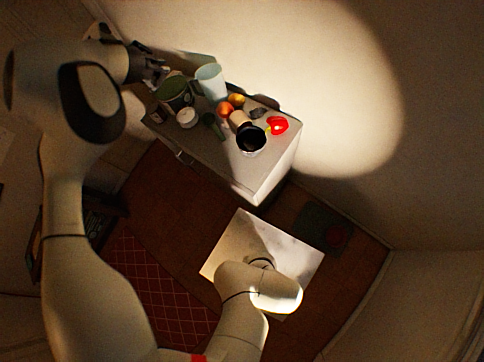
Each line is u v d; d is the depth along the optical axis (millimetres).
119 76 204
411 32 173
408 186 543
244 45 533
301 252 747
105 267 140
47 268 100
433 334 325
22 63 64
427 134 327
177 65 920
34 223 938
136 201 1692
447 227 467
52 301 73
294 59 473
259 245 789
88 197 1437
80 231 175
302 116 710
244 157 726
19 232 800
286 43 432
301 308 1169
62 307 73
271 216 1436
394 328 587
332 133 669
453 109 210
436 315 383
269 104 786
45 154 145
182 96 746
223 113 741
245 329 271
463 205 332
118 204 1726
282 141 719
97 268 129
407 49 211
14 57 55
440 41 135
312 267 717
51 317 65
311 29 340
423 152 380
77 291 90
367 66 328
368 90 388
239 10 395
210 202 1556
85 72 122
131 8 554
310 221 1363
